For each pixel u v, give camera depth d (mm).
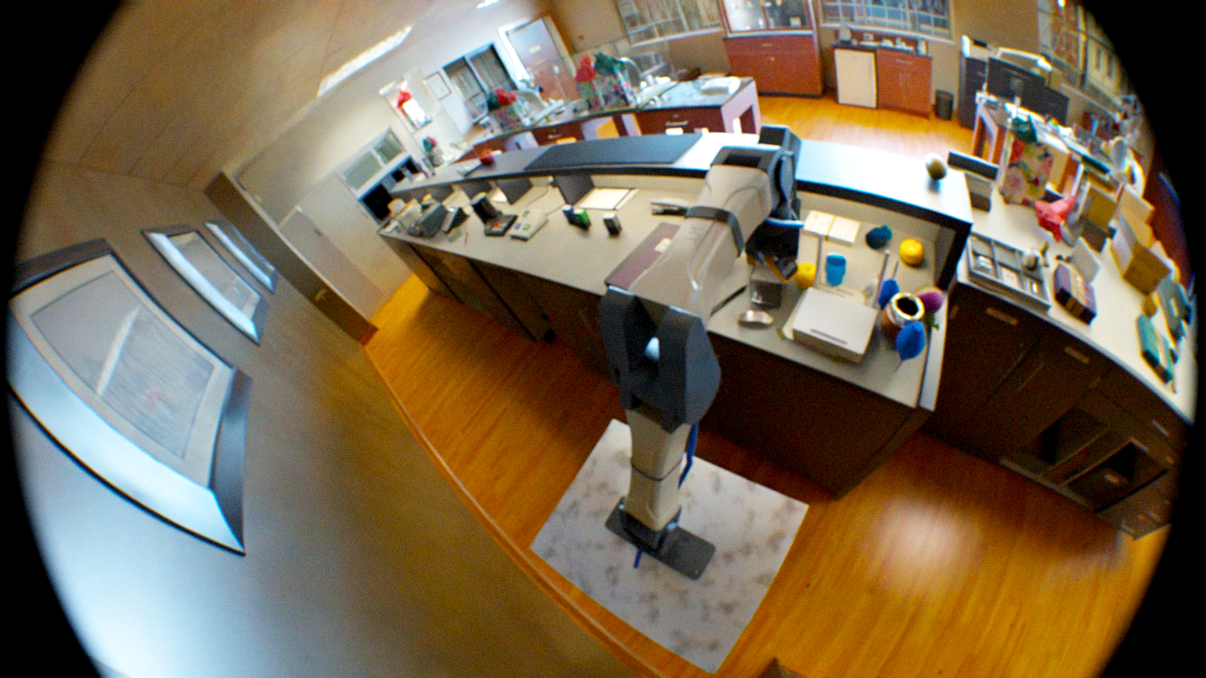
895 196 528
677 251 286
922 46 1602
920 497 950
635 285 289
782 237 452
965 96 1642
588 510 630
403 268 3836
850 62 2339
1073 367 330
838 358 624
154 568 133
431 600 704
